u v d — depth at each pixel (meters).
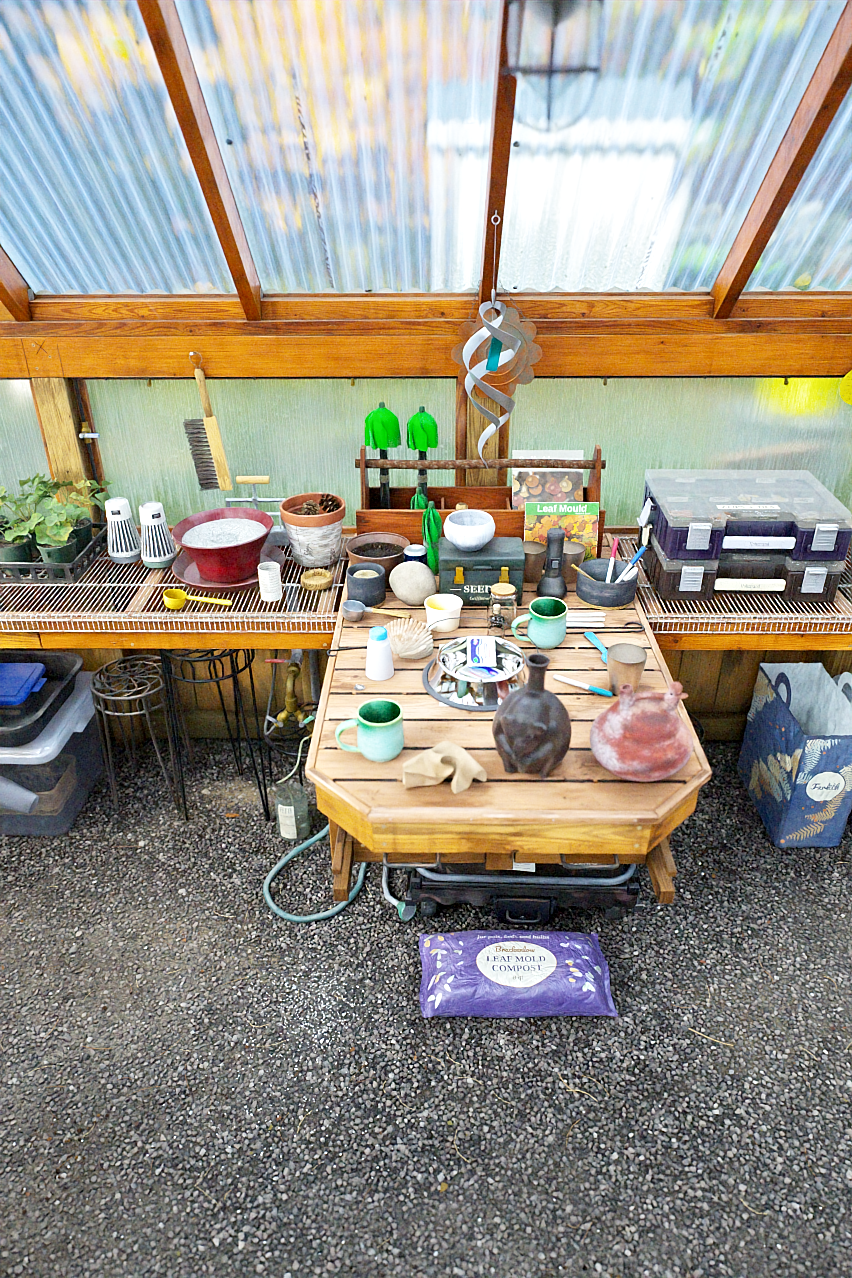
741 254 2.054
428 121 1.779
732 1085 1.934
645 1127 1.848
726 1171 1.771
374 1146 1.823
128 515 2.369
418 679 1.885
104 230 2.098
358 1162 1.795
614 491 2.576
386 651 1.858
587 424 2.476
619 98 1.723
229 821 2.690
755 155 1.870
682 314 2.268
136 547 2.409
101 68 1.668
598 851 1.568
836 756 2.394
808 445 2.497
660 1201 1.721
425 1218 1.700
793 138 1.754
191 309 2.280
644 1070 1.968
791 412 2.450
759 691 2.687
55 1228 1.688
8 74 1.692
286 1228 1.688
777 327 2.269
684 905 2.387
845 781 2.441
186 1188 1.753
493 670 1.879
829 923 2.322
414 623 1.944
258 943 2.281
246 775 2.881
